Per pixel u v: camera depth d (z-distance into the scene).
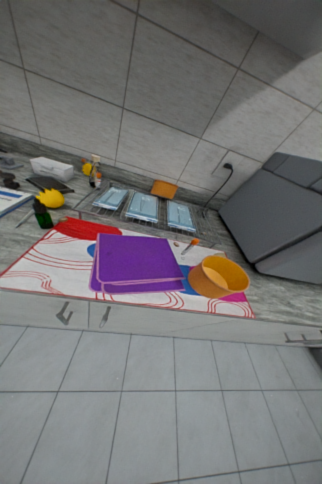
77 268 0.293
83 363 0.781
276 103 0.473
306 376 1.079
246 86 0.446
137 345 0.914
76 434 0.613
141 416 0.702
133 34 0.381
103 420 0.660
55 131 0.561
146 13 0.356
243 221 0.550
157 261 0.368
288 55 0.397
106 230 0.406
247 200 0.567
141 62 0.417
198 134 0.549
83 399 0.689
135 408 0.716
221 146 0.577
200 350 1.000
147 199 0.531
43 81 0.456
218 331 0.644
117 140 0.576
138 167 0.658
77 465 0.563
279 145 0.566
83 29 0.378
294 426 0.842
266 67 0.415
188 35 0.378
